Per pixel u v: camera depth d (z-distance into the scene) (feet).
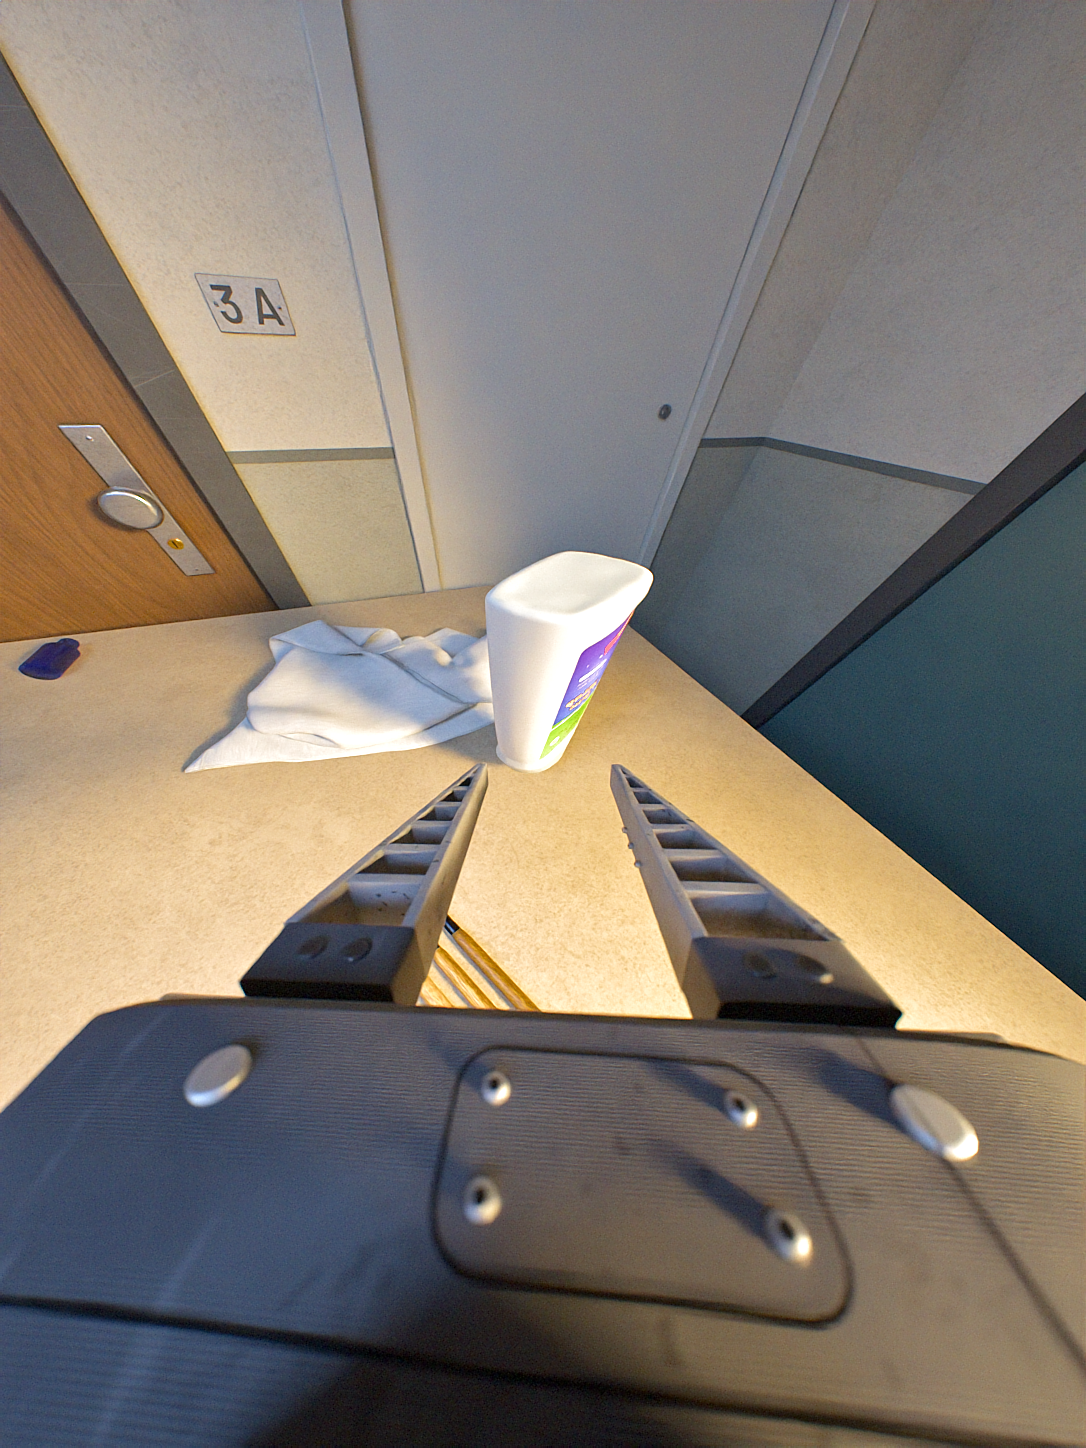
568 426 1.892
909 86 1.311
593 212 1.334
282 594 2.115
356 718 1.335
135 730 1.343
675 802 1.203
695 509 2.566
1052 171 1.234
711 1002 0.199
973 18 1.234
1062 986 0.881
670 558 2.886
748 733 1.431
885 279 1.633
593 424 1.921
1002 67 1.246
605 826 1.135
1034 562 1.570
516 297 1.452
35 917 0.914
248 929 0.910
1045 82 1.194
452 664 1.570
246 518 1.749
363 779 1.227
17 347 1.209
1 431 1.345
